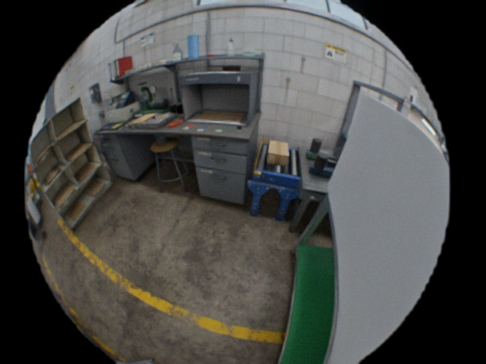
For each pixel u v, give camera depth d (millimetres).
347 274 422
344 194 609
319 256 1125
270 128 1787
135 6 570
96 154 1658
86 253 1174
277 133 1807
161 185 1894
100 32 777
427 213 147
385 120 327
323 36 884
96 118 2243
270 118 1702
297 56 1141
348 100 1270
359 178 498
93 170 1630
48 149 785
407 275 155
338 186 686
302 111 1539
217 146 1247
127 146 1708
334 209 687
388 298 182
